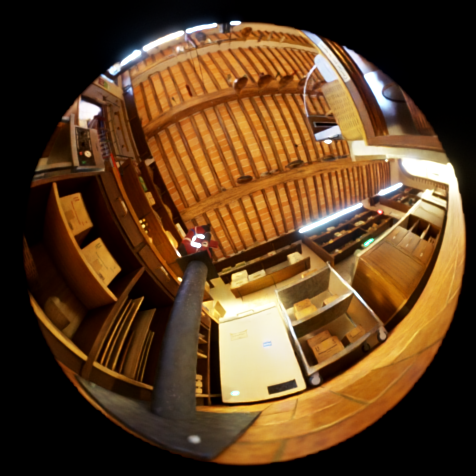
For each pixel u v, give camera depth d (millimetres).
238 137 2215
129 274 622
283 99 1745
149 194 1446
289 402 274
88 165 292
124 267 621
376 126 208
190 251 1073
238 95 1439
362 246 1616
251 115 1971
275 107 1878
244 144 2251
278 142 2338
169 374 210
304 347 1034
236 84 1063
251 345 829
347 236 1999
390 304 621
